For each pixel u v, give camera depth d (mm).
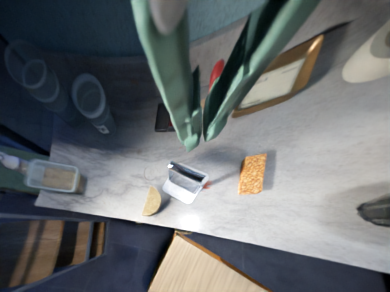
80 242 1116
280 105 343
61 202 456
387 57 302
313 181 301
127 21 360
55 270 1404
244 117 356
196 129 105
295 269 966
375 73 313
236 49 85
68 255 1114
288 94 325
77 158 475
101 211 418
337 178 297
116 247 1302
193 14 335
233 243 1046
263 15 77
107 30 380
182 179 361
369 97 314
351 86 323
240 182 319
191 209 342
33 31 442
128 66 399
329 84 331
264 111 348
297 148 318
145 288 1150
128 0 343
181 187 358
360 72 316
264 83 353
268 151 328
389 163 291
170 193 364
